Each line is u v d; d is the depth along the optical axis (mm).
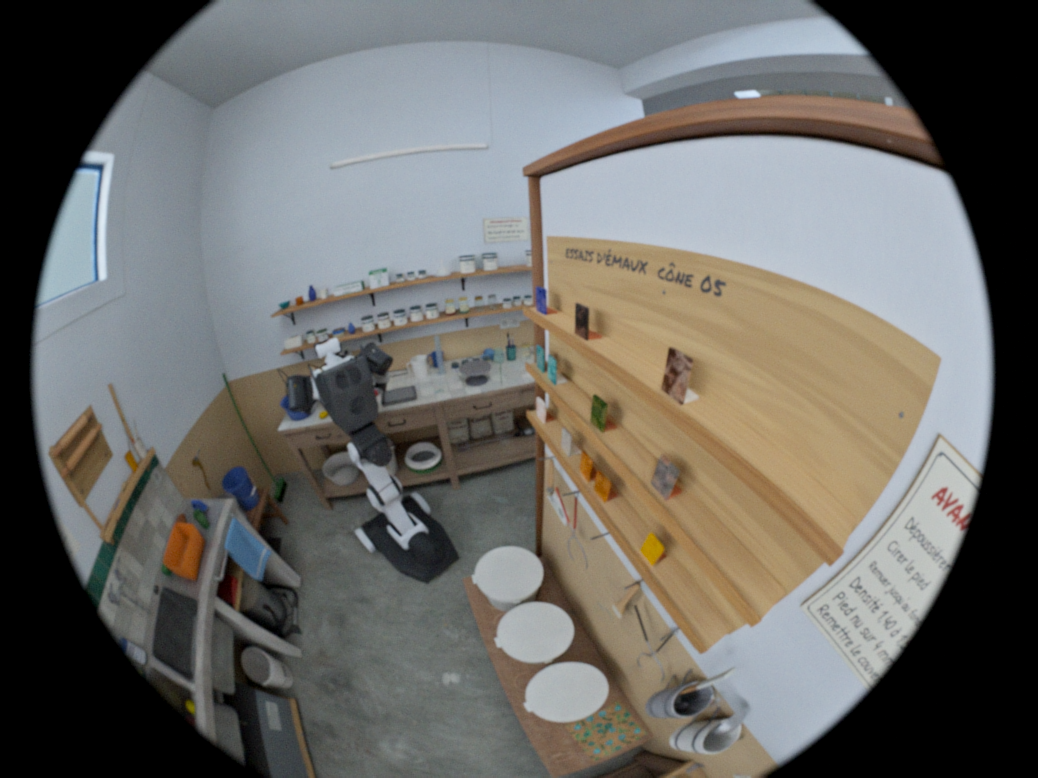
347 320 2105
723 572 258
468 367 2117
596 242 542
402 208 1901
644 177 384
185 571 415
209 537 720
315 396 1162
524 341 2679
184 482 931
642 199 408
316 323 2019
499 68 1519
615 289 525
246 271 1604
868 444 117
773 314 237
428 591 1504
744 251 266
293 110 1140
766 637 185
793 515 164
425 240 2065
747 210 238
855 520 111
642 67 1437
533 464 2608
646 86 1585
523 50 1448
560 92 1757
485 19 960
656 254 402
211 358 1569
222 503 953
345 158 1561
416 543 1517
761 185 202
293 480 2312
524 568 1121
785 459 228
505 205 2133
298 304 1774
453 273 2142
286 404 1780
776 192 187
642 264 438
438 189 1923
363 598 1377
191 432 1161
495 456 2482
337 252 1867
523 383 2107
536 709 496
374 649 1039
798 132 112
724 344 320
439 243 2109
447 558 1595
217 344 1675
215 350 1639
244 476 1564
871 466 108
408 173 1792
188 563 465
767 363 257
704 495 376
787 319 220
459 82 1515
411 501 1978
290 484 2257
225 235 1381
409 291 2188
